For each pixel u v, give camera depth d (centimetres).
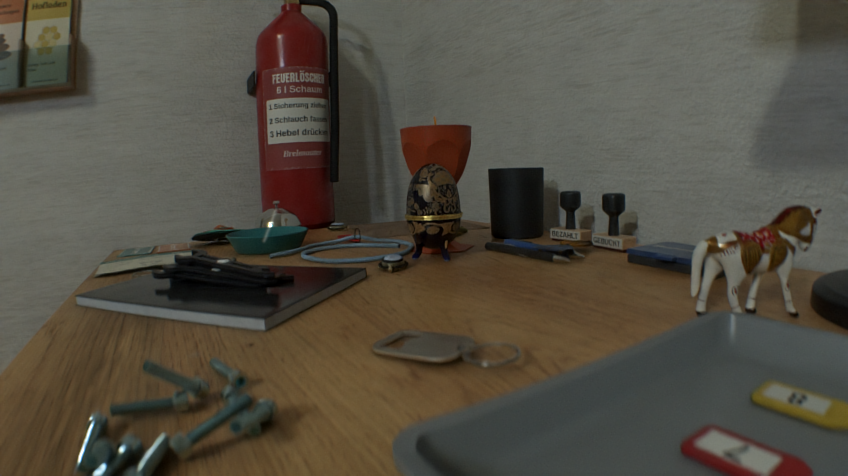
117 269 53.4
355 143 114.1
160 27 90.2
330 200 98.7
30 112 79.3
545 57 73.5
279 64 89.4
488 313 34.2
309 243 72.6
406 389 22.6
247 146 102.6
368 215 117.6
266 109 91.4
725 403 17.7
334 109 95.4
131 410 18.7
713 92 49.0
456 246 61.5
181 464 15.8
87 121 85.6
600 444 16.2
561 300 36.4
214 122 98.6
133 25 87.4
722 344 22.8
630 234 63.1
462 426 15.2
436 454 14.6
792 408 15.5
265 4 100.2
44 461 14.6
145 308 35.4
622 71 60.6
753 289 28.9
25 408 18.6
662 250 46.2
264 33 89.9
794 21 38.4
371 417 20.0
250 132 102.5
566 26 68.3
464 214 100.2
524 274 45.9
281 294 38.0
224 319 32.8
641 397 19.0
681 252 44.6
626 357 19.4
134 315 35.6
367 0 111.2
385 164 118.3
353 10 109.9
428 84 107.6
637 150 60.4
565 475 14.6
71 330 31.2
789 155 41.9
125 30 86.7
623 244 53.8
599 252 55.1
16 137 78.5
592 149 67.5
